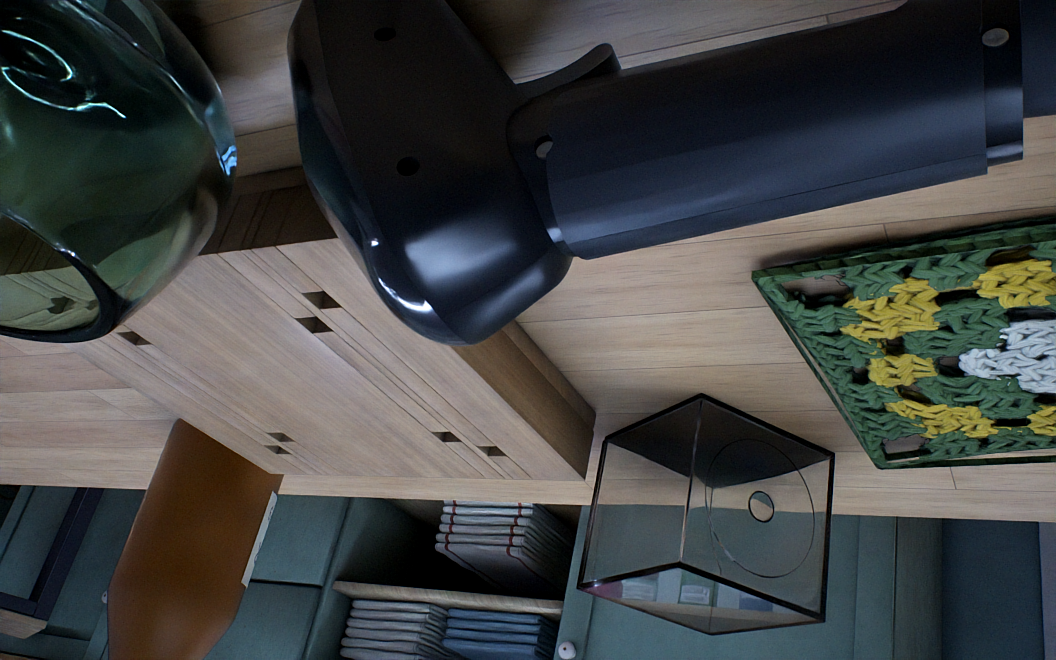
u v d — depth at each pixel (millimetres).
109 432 637
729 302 343
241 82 291
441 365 358
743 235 307
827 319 331
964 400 361
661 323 366
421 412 402
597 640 1733
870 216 286
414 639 1978
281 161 323
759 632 1614
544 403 403
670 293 346
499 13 246
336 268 309
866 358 349
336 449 467
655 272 336
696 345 375
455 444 427
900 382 359
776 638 1597
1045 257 279
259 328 362
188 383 429
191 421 474
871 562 1583
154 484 549
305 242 299
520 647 1865
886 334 333
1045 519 452
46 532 2573
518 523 2019
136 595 512
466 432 412
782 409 408
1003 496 439
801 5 225
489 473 452
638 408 437
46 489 2667
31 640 2377
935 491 450
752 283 330
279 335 364
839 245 301
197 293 346
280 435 475
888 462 433
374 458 467
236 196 329
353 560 2153
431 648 2009
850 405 383
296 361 382
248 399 431
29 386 587
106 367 432
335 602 2093
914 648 1709
